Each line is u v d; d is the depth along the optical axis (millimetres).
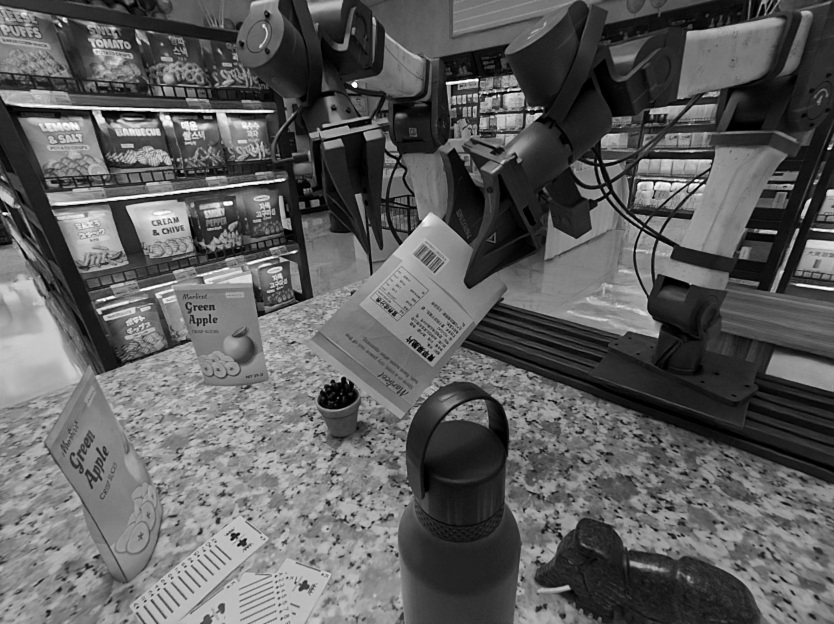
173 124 1322
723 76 422
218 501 490
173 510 480
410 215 2977
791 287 2403
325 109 416
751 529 436
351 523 456
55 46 1089
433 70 625
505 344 744
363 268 3874
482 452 208
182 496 499
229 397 687
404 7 7727
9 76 1048
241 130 1457
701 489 483
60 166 1144
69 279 1187
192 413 650
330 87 425
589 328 789
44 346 2598
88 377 420
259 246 1640
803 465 499
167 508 483
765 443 523
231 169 1550
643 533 433
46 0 1027
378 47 484
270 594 384
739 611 295
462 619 214
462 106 7548
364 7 451
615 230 4960
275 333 906
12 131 1037
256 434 599
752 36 417
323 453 559
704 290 537
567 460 532
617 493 481
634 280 3343
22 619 382
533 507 468
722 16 4460
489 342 768
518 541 227
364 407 651
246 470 534
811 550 415
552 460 533
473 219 444
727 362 651
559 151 374
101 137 1310
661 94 384
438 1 7211
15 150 1048
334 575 403
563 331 796
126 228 1587
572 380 674
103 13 1102
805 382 1976
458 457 205
